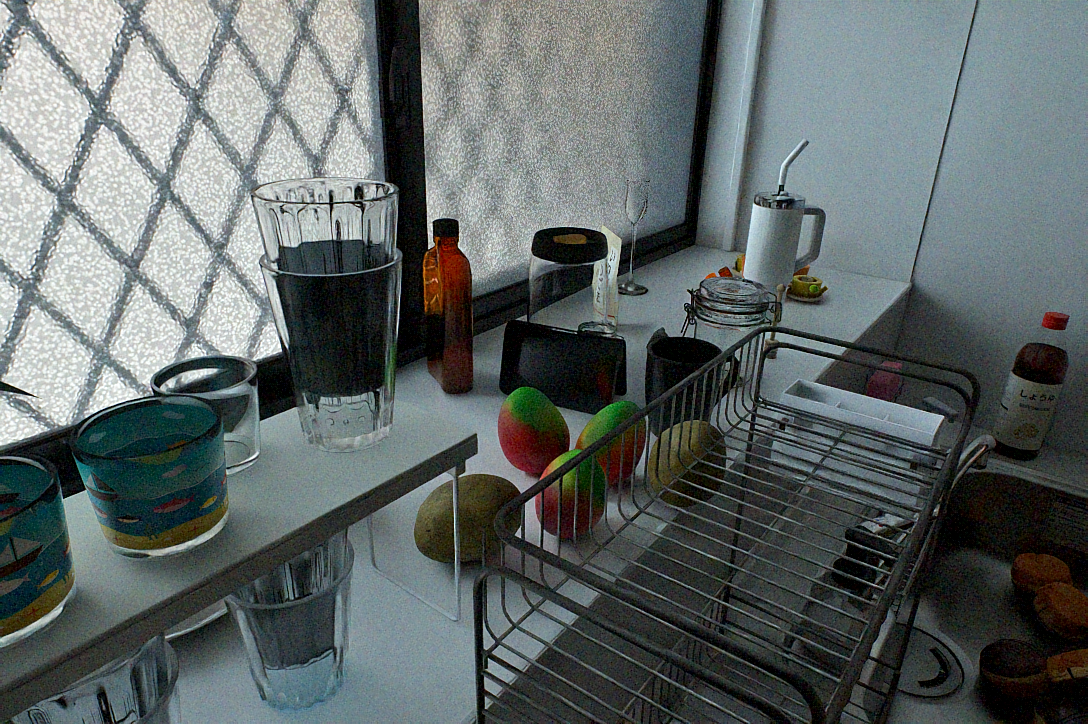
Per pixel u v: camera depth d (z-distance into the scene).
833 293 1.370
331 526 0.415
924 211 1.390
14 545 0.298
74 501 0.413
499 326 1.162
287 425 0.501
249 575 0.378
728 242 1.624
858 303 1.319
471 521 0.594
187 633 0.530
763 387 0.979
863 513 1.174
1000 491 1.324
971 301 1.393
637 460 0.730
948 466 0.552
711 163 1.601
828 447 0.717
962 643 1.178
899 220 1.421
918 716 1.045
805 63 1.433
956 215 1.363
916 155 1.369
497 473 0.766
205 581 0.358
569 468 0.459
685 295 1.334
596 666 0.639
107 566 0.364
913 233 1.413
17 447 0.687
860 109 1.401
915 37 1.312
